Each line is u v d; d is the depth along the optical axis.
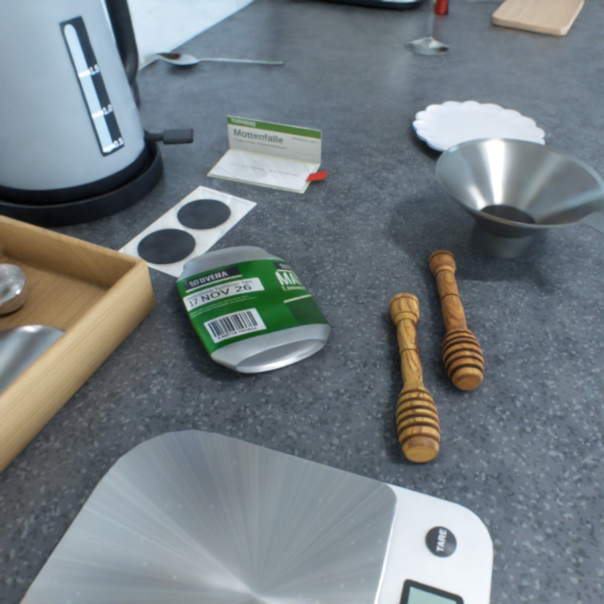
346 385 0.375
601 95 0.749
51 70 0.430
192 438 0.319
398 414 0.341
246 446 0.316
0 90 0.428
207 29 0.900
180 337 0.403
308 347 0.389
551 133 0.661
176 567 0.266
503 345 0.406
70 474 0.322
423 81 0.767
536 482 0.327
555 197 0.482
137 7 0.733
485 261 0.478
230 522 0.283
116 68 0.482
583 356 0.401
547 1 1.027
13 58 0.416
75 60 0.438
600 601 0.279
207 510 0.288
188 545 0.274
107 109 0.476
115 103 0.484
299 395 0.368
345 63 0.808
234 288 0.409
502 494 0.320
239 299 0.401
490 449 0.342
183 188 0.549
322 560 0.271
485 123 0.653
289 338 0.373
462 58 0.836
